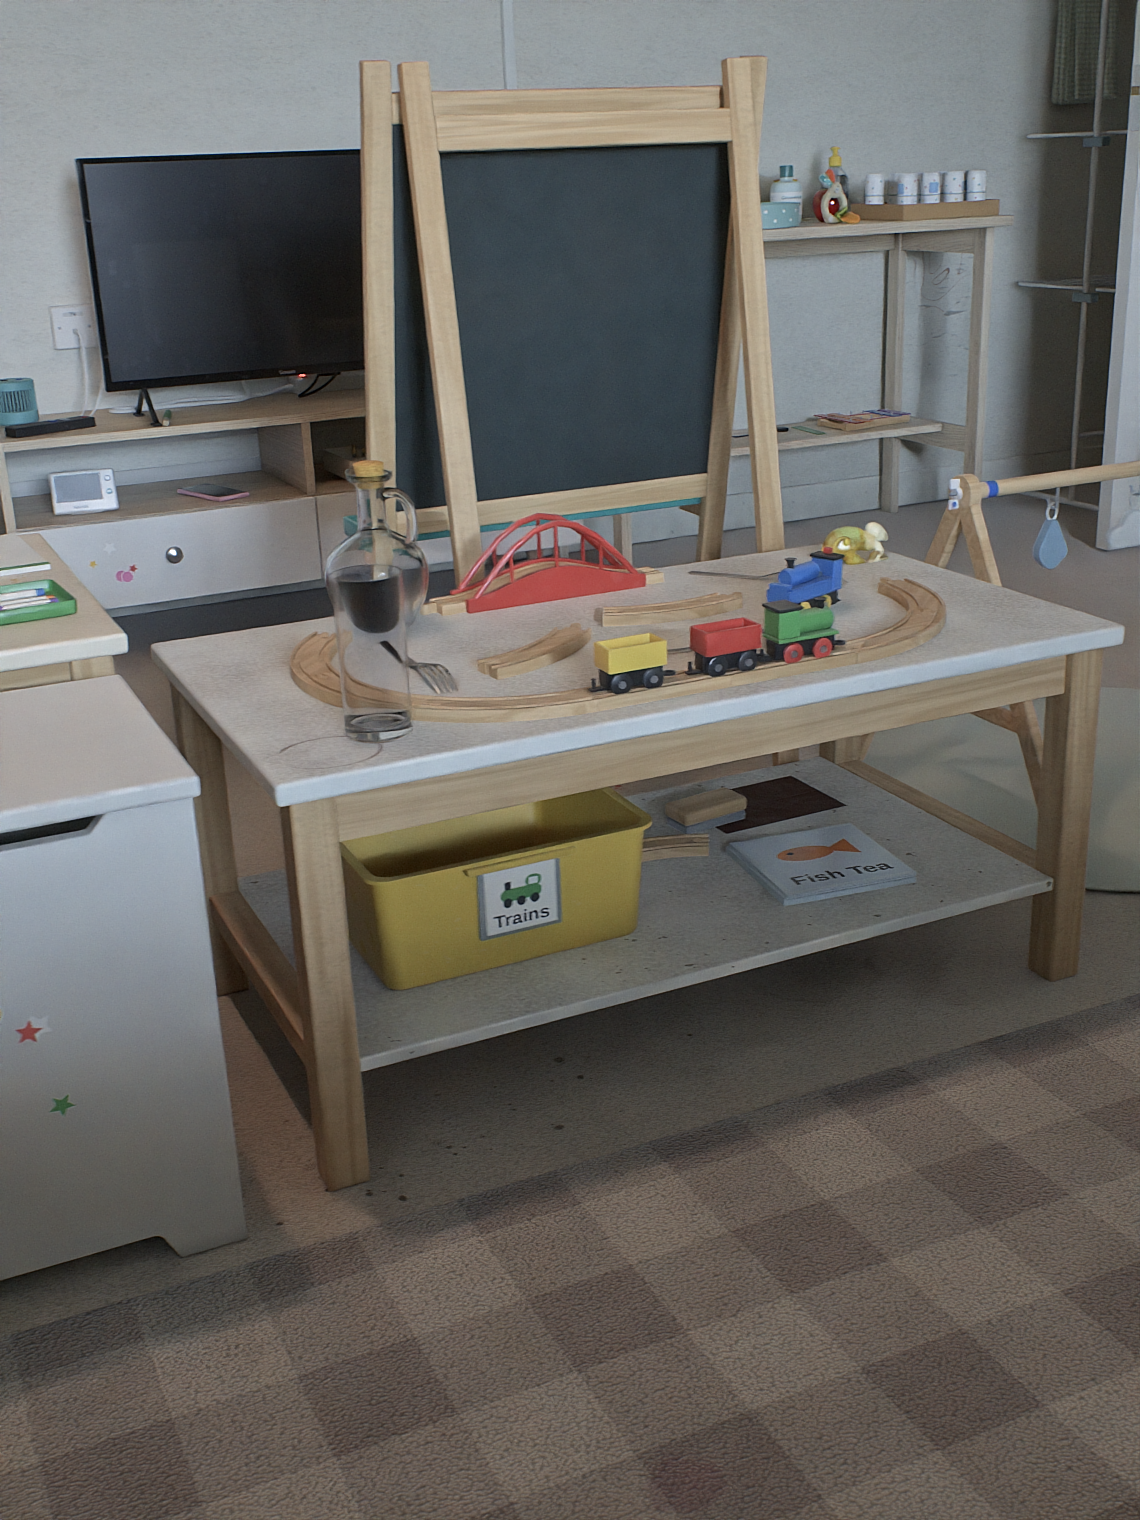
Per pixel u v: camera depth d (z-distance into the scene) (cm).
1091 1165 153.9
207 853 186.2
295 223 326.1
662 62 377.6
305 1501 118.6
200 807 184.2
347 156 326.6
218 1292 141.1
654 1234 146.5
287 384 362.9
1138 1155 155.2
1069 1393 126.0
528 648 170.9
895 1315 135.2
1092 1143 157.3
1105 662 302.8
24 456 341.6
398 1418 126.1
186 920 136.6
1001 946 197.2
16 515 324.2
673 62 378.8
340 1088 151.5
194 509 324.3
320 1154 155.0
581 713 152.8
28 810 127.4
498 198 205.7
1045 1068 170.3
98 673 164.7
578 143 200.9
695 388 231.1
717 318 227.3
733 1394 127.2
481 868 161.2
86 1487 120.6
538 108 201.9
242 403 345.5
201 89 337.2
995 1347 131.1
